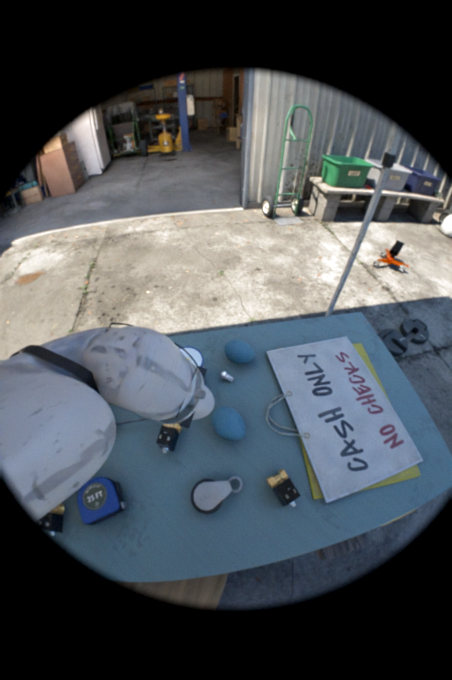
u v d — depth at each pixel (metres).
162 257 2.352
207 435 0.495
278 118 2.385
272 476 0.426
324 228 2.860
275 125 2.440
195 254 2.394
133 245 2.508
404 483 0.428
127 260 2.317
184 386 0.228
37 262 2.332
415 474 0.434
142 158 5.327
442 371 1.531
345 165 2.470
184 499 0.416
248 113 2.279
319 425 0.500
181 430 0.500
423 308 1.957
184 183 3.899
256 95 2.163
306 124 2.470
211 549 0.365
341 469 0.442
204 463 0.459
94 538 0.361
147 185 3.861
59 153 3.194
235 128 6.588
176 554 0.358
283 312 1.873
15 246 2.607
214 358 0.621
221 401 0.545
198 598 0.347
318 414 0.516
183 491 0.425
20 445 0.101
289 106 2.288
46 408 0.119
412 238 2.853
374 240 2.728
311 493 0.425
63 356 0.186
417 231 3.019
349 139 2.654
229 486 0.414
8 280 2.139
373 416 0.514
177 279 2.122
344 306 1.935
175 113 8.255
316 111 2.337
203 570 0.344
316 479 0.437
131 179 4.138
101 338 0.208
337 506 0.409
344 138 2.639
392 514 0.392
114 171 4.602
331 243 2.616
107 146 4.623
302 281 2.138
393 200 2.892
